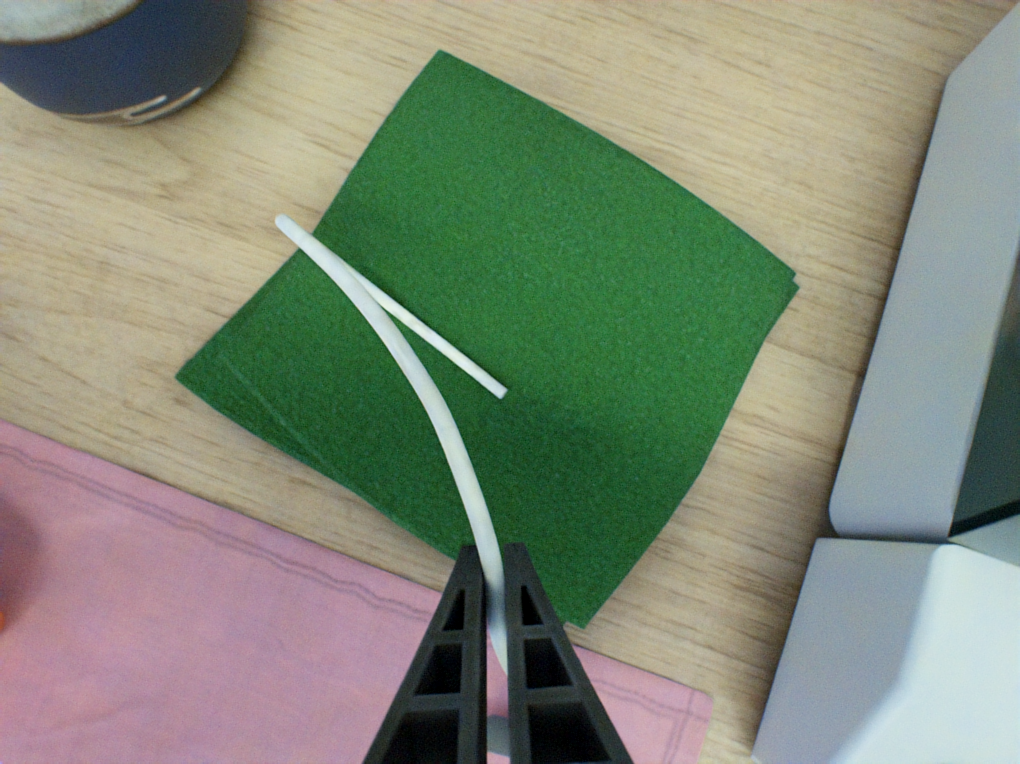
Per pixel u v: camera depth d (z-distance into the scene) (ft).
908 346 0.769
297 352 0.852
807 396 0.884
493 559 0.465
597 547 0.814
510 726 0.354
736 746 0.814
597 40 0.967
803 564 0.850
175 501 0.857
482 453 0.833
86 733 0.811
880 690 0.589
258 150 0.938
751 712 0.821
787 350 0.894
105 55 0.752
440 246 0.877
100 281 0.907
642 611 0.840
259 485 0.863
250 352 0.853
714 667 0.829
